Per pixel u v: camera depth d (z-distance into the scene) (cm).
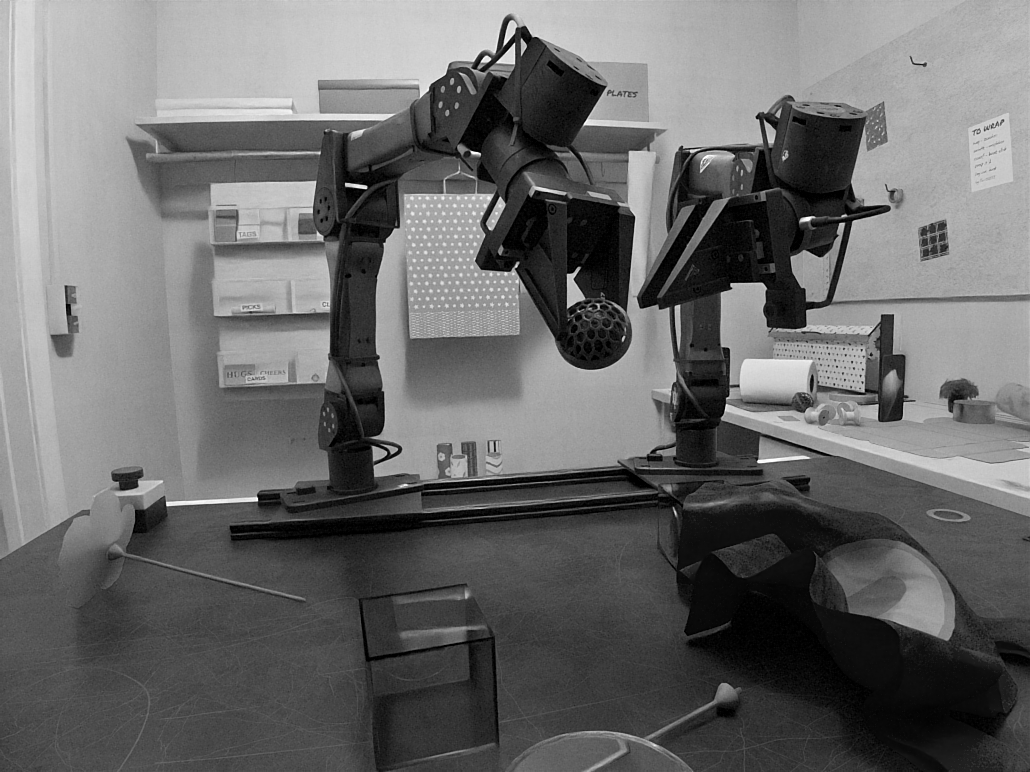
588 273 49.7
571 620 50.4
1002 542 60.7
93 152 133.4
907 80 158.2
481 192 192.3
